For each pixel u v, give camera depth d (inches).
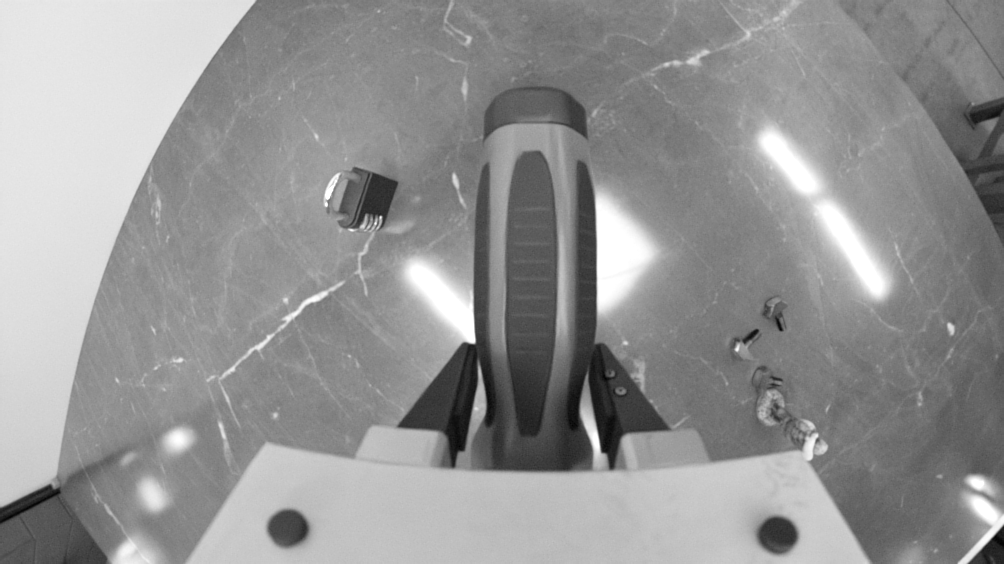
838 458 12.87
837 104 11.61
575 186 3.92
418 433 3.05
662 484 2.11
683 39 12.30
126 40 10.21
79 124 10.69
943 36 31.73
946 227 11.19
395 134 13.99
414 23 13.48
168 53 12.42
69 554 47.01
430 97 13.70
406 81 13.75
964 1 29.99
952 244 11.20
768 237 12.64
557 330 3.76
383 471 2.28
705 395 13.47
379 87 13.89
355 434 15.37
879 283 12.03
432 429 3.23
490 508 2.04
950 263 11.30
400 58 13.69
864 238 11.99
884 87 11.10
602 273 13.56
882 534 12.74
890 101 11.12
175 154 15.48
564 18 12.79
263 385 15.79
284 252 15.01
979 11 29.63
